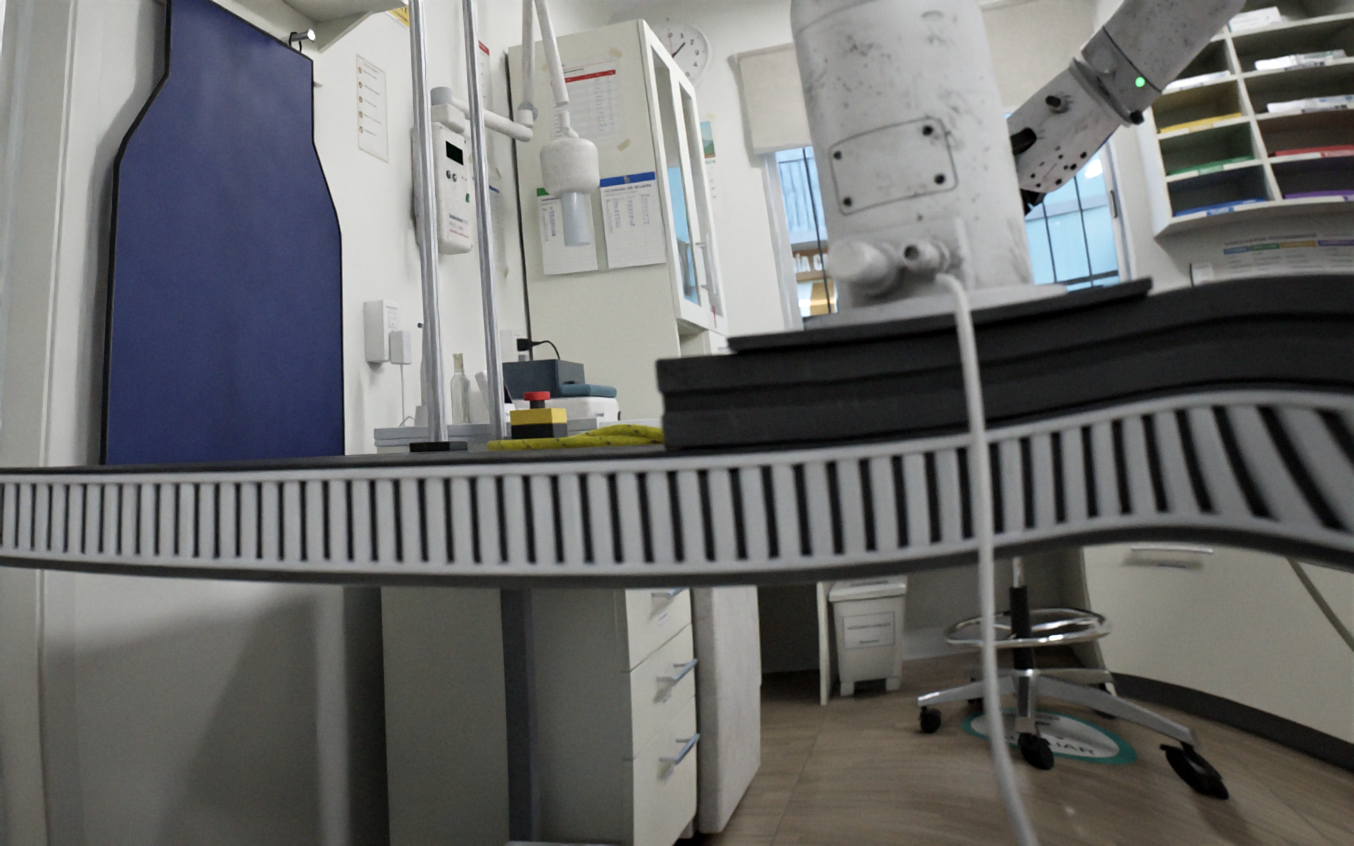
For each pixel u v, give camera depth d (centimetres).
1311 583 237.1
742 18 401.7
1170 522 31.6
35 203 132.7
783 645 331.9
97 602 124.3
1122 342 38.0
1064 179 80.5
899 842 167.8
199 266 147.5
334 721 163.9
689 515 40.2
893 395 41.6
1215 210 280.2
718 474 40.1
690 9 411.1
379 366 200.4
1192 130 289.8
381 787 171.8
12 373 126.5
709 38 405.6
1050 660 272.3
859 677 278.4
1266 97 301.7
